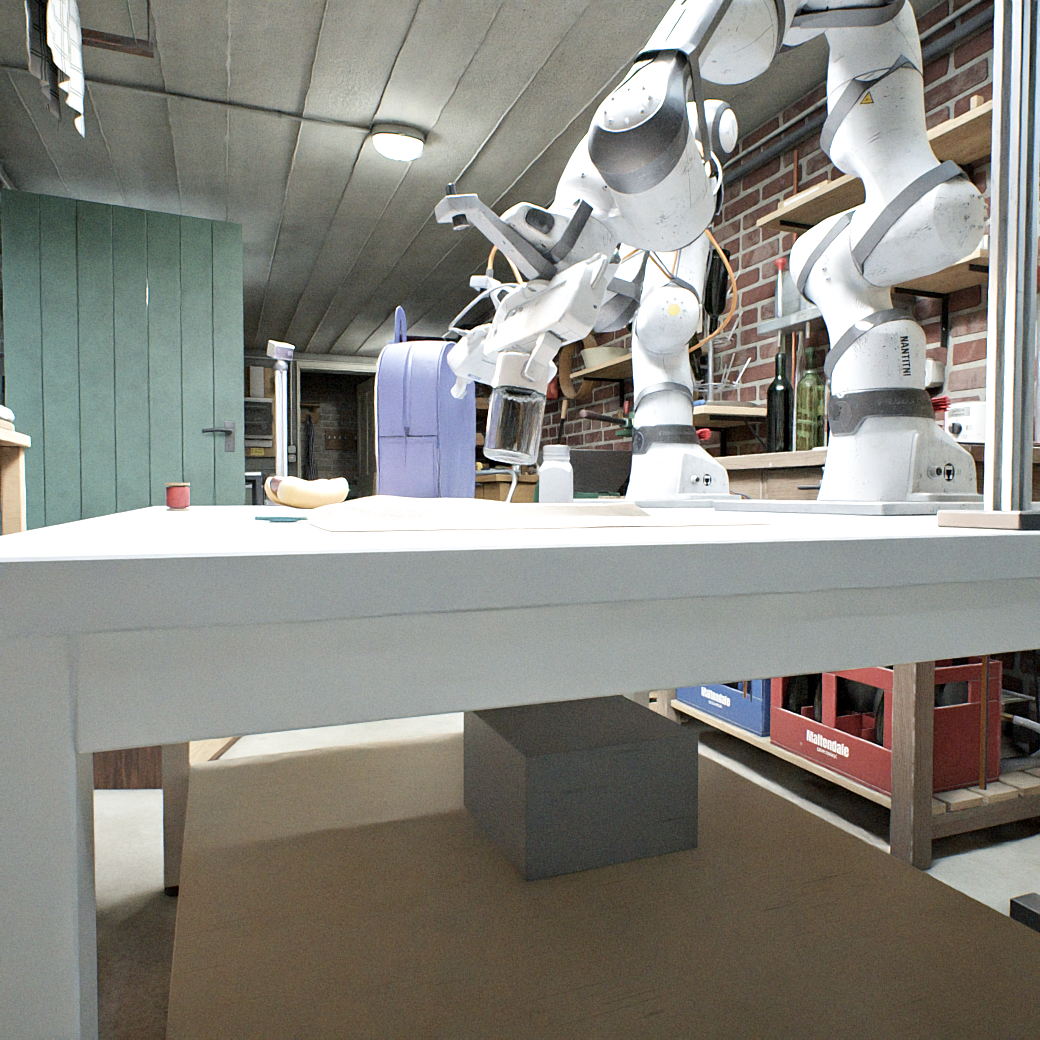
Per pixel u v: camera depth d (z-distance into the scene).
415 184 3.414
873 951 0.871
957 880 1.498
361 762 1.485
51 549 0.304
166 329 3.285
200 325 3.344
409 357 1.317
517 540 0.369
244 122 2.851
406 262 4.566
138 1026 1.084
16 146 3.051
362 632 0.322
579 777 1.049
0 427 1.188
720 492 1.464
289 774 1.420
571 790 1.045
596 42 2.347
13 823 0.277
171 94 2.634
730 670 0.393
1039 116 0.495
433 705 0.335
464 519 0.586
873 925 0.923
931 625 0.446
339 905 0.967
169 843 1.428
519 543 0.346
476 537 0.395
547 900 0.979
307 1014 0.764
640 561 0.360
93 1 2.156
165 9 2.185
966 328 2.076
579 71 2.507
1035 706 1.916
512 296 0.888
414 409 1.303
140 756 1.951
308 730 2.449
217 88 2.606
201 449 3.361
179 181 3.384
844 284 0.986
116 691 0.288
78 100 1.615
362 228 3.979
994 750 1.687
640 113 0.712
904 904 0.971
